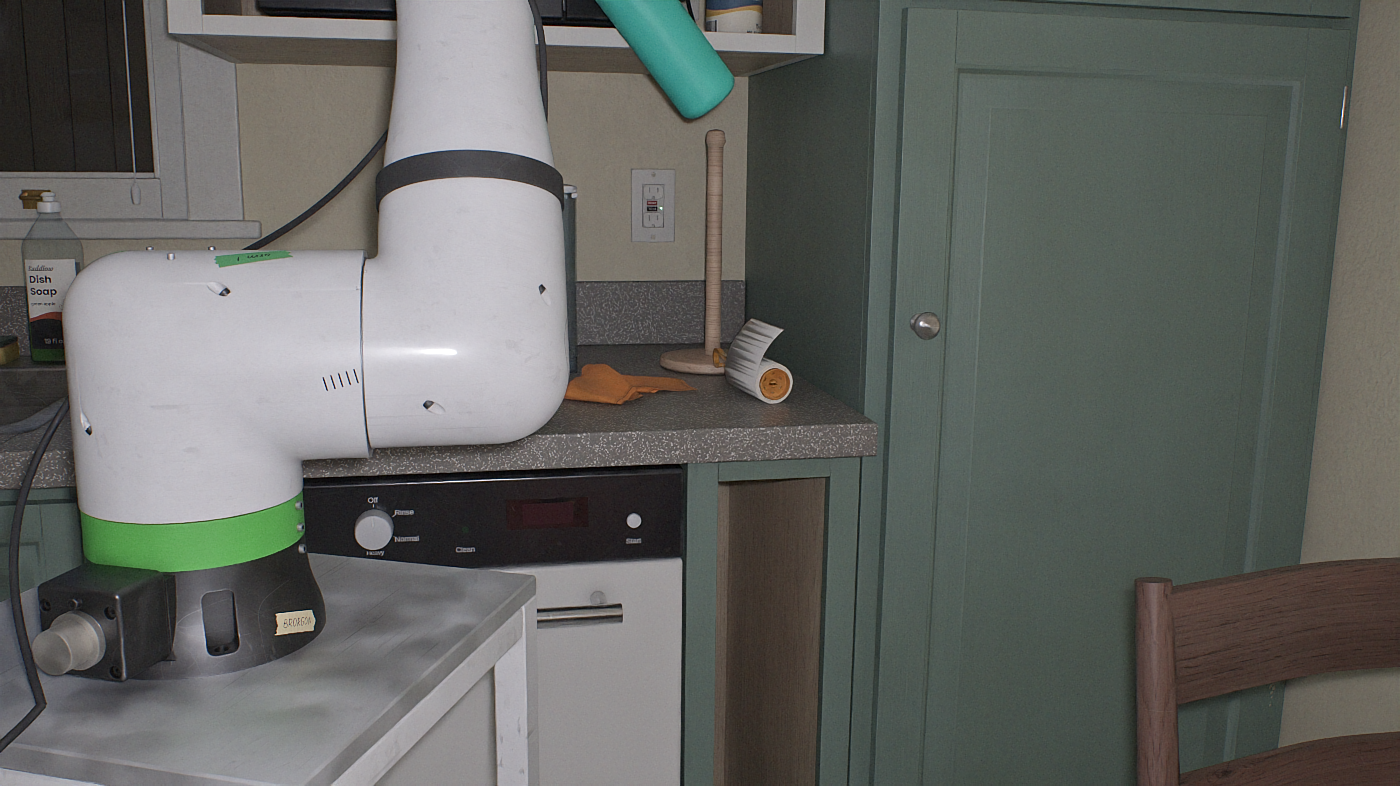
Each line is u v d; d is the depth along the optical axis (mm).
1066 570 1434
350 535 1248
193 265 711
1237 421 1446
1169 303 1397
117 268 700
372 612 820
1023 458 1394
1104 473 1421
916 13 1267
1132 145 1349
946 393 1365
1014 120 1314
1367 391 1411
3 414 1579
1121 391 1405
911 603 1397
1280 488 1476
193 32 1303
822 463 1361
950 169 1308
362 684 706
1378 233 1387
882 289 1337
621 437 1249
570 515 1293
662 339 1870
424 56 772
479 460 1222
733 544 1932
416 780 1318
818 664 1489
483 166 744
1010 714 1456
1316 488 1501
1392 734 924
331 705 677
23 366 1578
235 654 719
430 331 721
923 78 1282
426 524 1262
